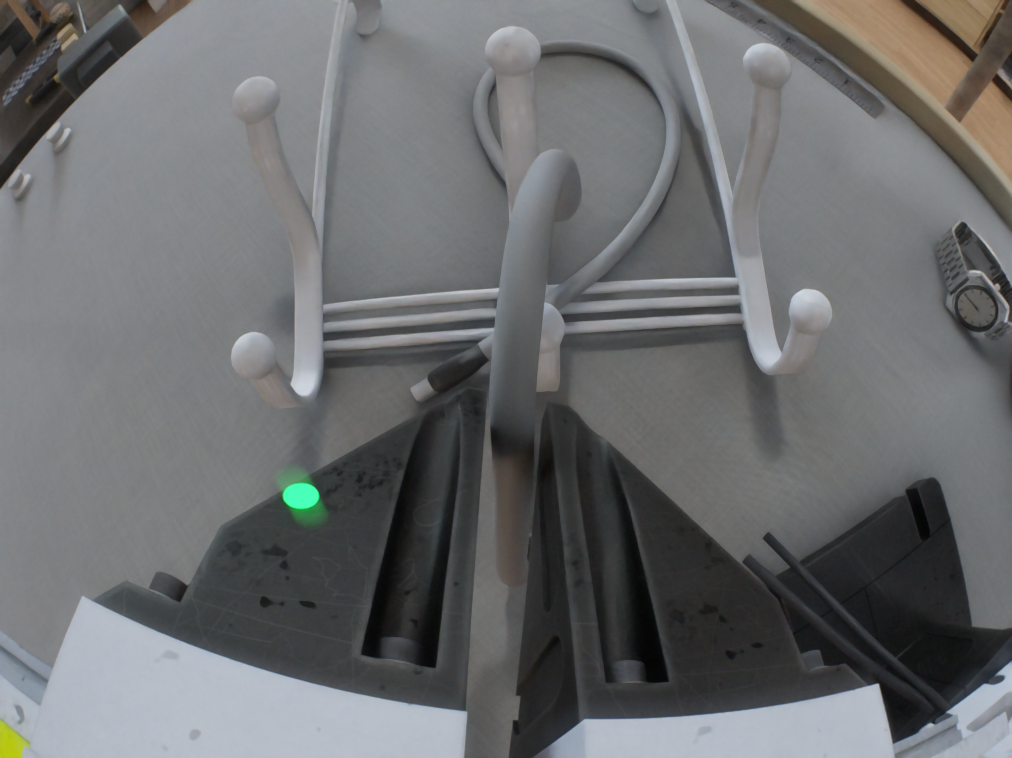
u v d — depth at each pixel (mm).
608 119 248
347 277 228
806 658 53
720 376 206
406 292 224
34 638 180
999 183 211
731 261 221
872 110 249
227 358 221
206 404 215
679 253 223
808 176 234
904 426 193
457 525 64
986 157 215
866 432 194
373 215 237
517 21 278
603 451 87
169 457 209
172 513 201
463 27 279
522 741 60
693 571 64
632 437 201
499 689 176
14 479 210
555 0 285
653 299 205
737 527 188
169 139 273
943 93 1425
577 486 76
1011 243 219
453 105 256
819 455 193
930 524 170
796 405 200
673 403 204
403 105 259
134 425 215
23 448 215
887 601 163
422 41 277
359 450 73
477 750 168
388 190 241
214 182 254
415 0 294
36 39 804
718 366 207
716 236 225
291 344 221
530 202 85
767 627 56
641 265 222
